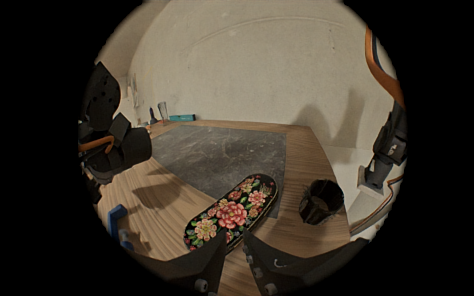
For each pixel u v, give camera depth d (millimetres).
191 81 648
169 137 432
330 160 455
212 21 386
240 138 372
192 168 228
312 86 385
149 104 1128
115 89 50
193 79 634
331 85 336
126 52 705
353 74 246
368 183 85
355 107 305
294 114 480
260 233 95
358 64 203
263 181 148
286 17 259
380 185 55
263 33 353
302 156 243
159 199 134
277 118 526
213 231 79
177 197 147
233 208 109
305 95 418
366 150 323
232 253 70
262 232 96
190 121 703
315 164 206
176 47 563
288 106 477
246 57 448
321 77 345
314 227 82
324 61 302
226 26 387
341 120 372
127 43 511
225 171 218
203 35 455
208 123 600
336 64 277
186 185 178
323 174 171
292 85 426
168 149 320
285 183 174
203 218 94
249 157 262
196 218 93
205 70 569
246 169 221
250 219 94
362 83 233
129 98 568
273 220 111
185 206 133
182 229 93
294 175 188
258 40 382
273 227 101
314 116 437
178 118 761
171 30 492
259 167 223
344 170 416
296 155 251
